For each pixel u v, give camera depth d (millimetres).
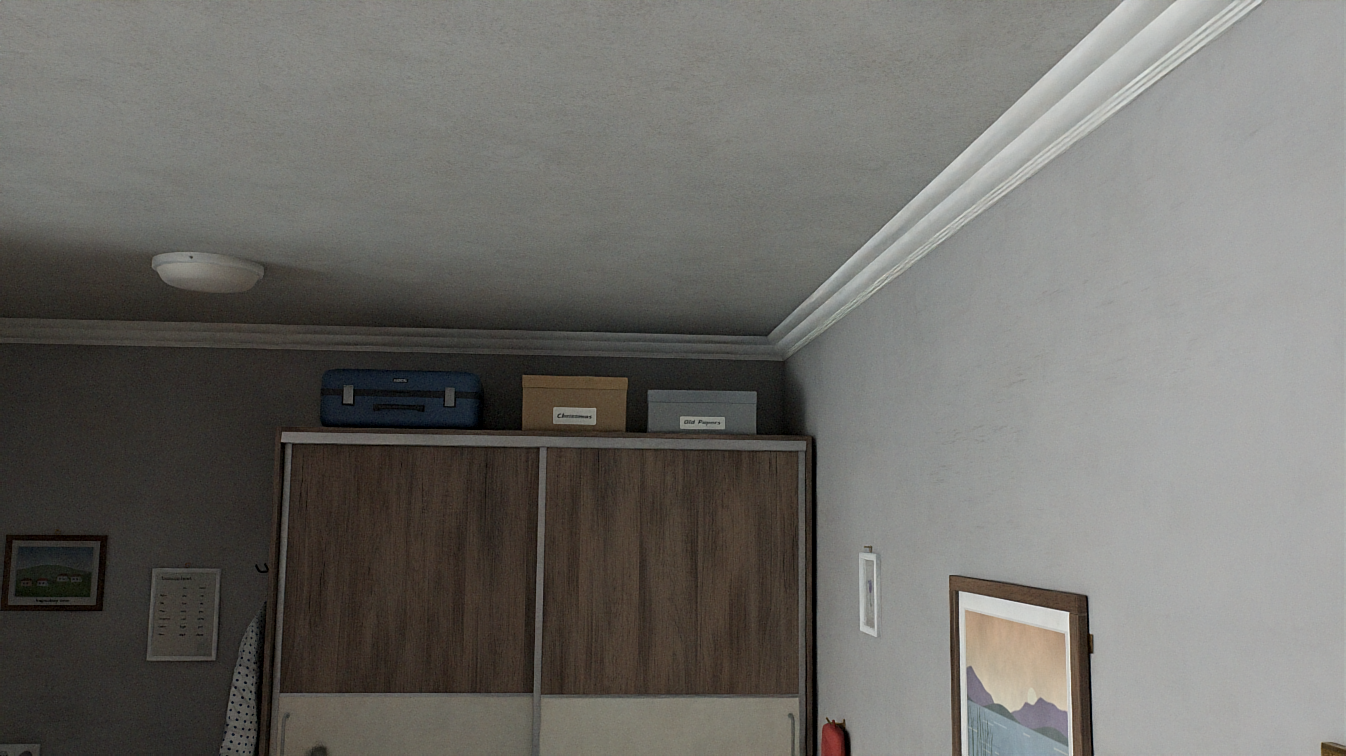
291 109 1999
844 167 2292
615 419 3910
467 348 4405
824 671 3679
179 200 2593
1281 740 1304
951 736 2436
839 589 3495
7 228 2870
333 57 1768
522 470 3814
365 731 3674
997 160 2106
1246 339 1389
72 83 1889
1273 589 1324
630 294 3630
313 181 2432
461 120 2045
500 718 3714
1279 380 1321
